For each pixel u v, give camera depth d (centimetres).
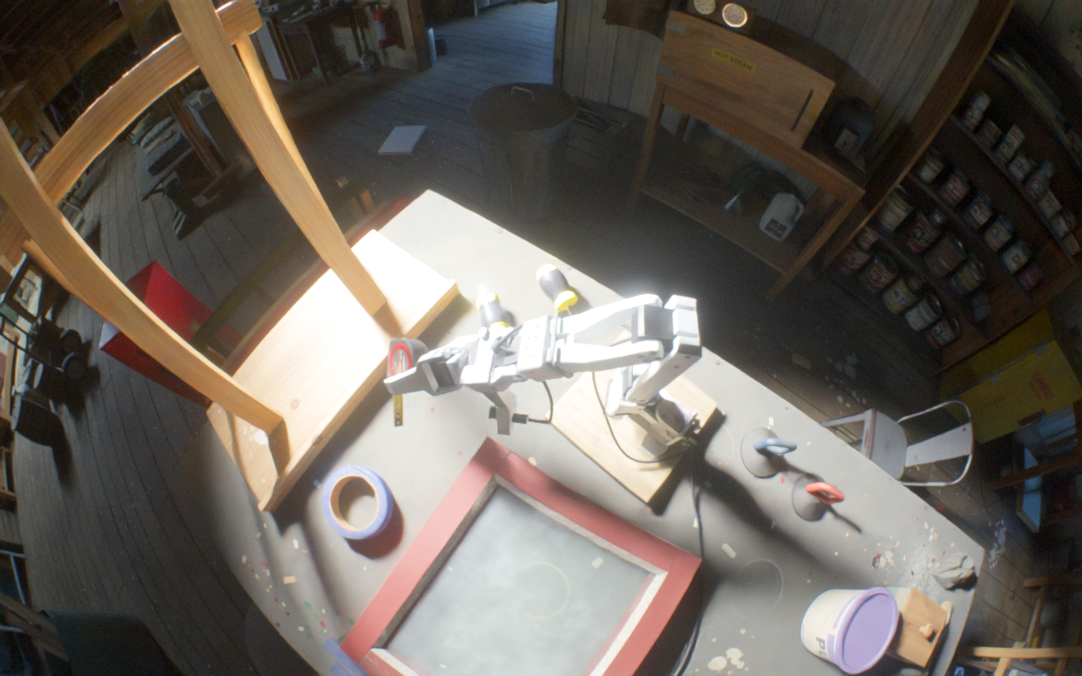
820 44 107.7
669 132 201.0
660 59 108.4
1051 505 83.2
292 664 44.5
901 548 40.4
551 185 165.8
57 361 104.4
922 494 120.5
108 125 13.6
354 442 47.8
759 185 174.2
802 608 37.8
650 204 195.1
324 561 39.1
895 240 129.2
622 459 47.3
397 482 45.8
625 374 40.0
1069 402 60.2
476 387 37.1
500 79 262.6
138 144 197.1
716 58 96.3
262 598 34.2
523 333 35.0
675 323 27.8
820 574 40.2
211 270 163.9
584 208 190.2
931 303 138.2
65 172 10.8
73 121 246.2
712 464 49.0
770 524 44.6
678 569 39.1
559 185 173.6
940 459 69.0
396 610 34.7
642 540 40.9
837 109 98.0
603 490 47.0
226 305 88.2
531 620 38.3
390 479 45.9
